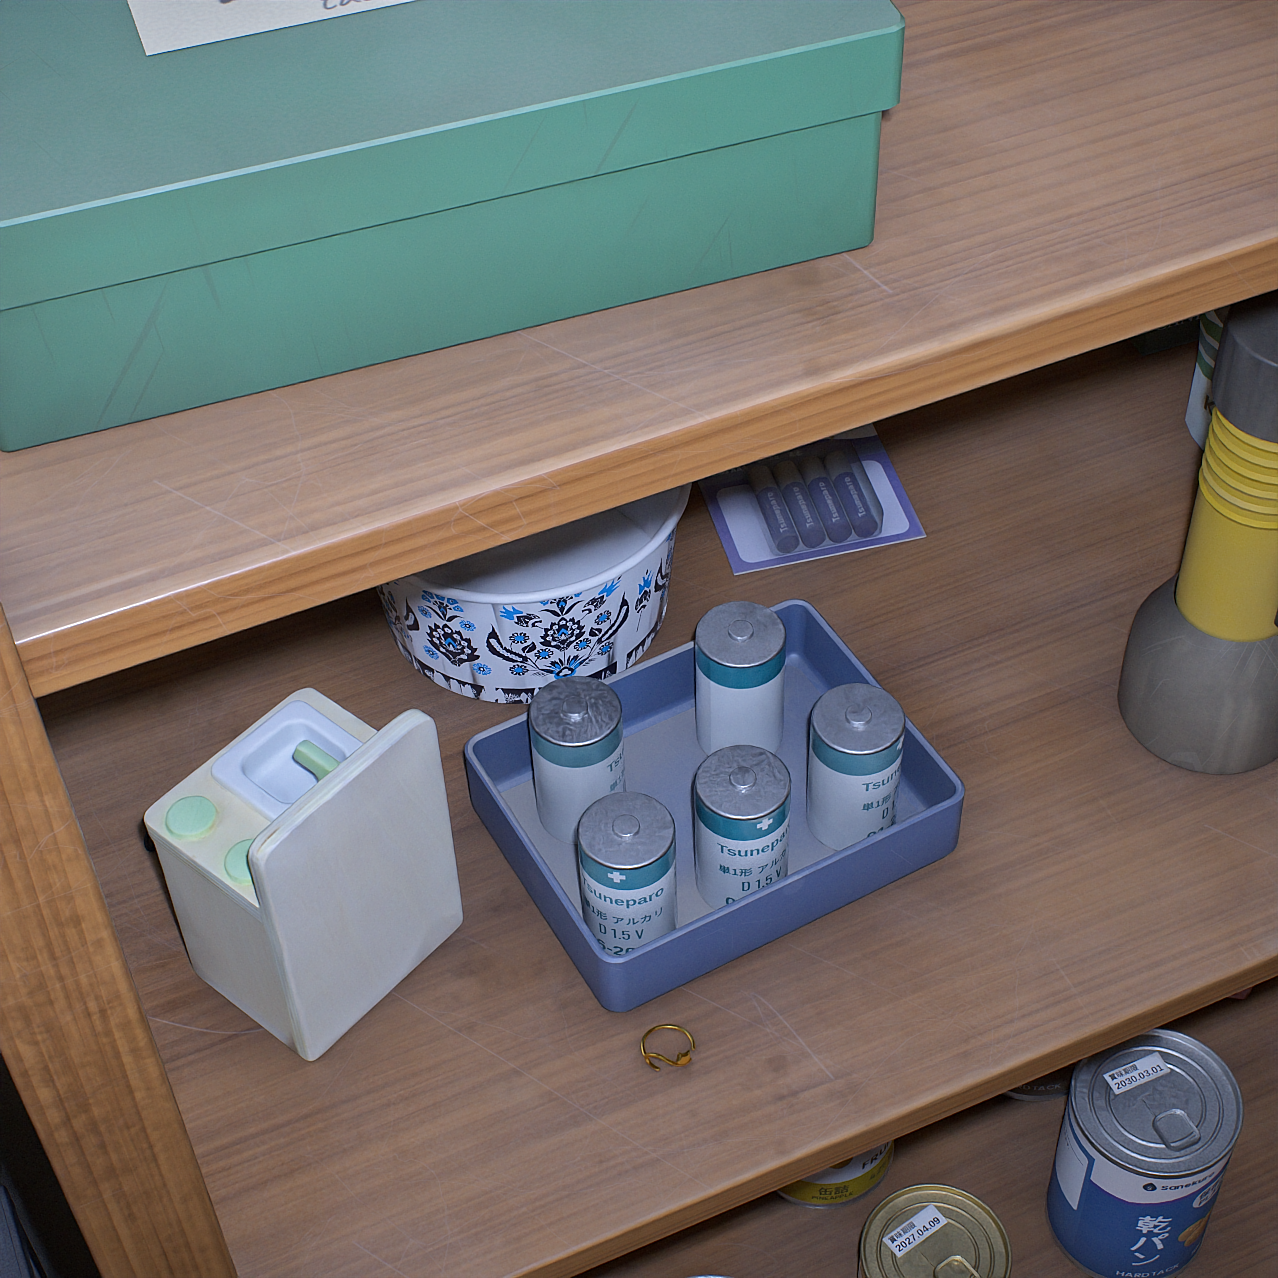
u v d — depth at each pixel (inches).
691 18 20.06
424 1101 32.01
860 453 41.04
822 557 39.28
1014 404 41.92
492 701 37.14
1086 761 35.99
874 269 21.61
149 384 20.05
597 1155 31.35
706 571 39.13
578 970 33.48
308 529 19.35
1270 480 31.64
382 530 19.42
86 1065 22.70
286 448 20.07
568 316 21.15
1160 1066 44.33
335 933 31.10
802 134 20.54
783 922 33.38
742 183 20.71
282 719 31.95
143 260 18.93
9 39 20.10
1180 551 39.17
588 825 31.99
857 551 39.37
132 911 34.43
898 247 21.84
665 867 31.89
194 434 20.23
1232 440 31.63
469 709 37.08
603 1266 46.74
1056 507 40.00
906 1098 31.85
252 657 38.00
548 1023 32.85
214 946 32.15
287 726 31.94
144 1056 23.01
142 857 35.14
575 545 39.22
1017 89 23.64
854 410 20.94
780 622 34.61
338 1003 32.13
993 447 41.12
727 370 20.65
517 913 34.22
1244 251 21.77
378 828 30.67
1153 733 35.71
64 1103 22.99
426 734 30.48
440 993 33.26
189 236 18.92
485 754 35.05
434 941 33.56
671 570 39.17
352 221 19.37
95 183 18.56
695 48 19.72
